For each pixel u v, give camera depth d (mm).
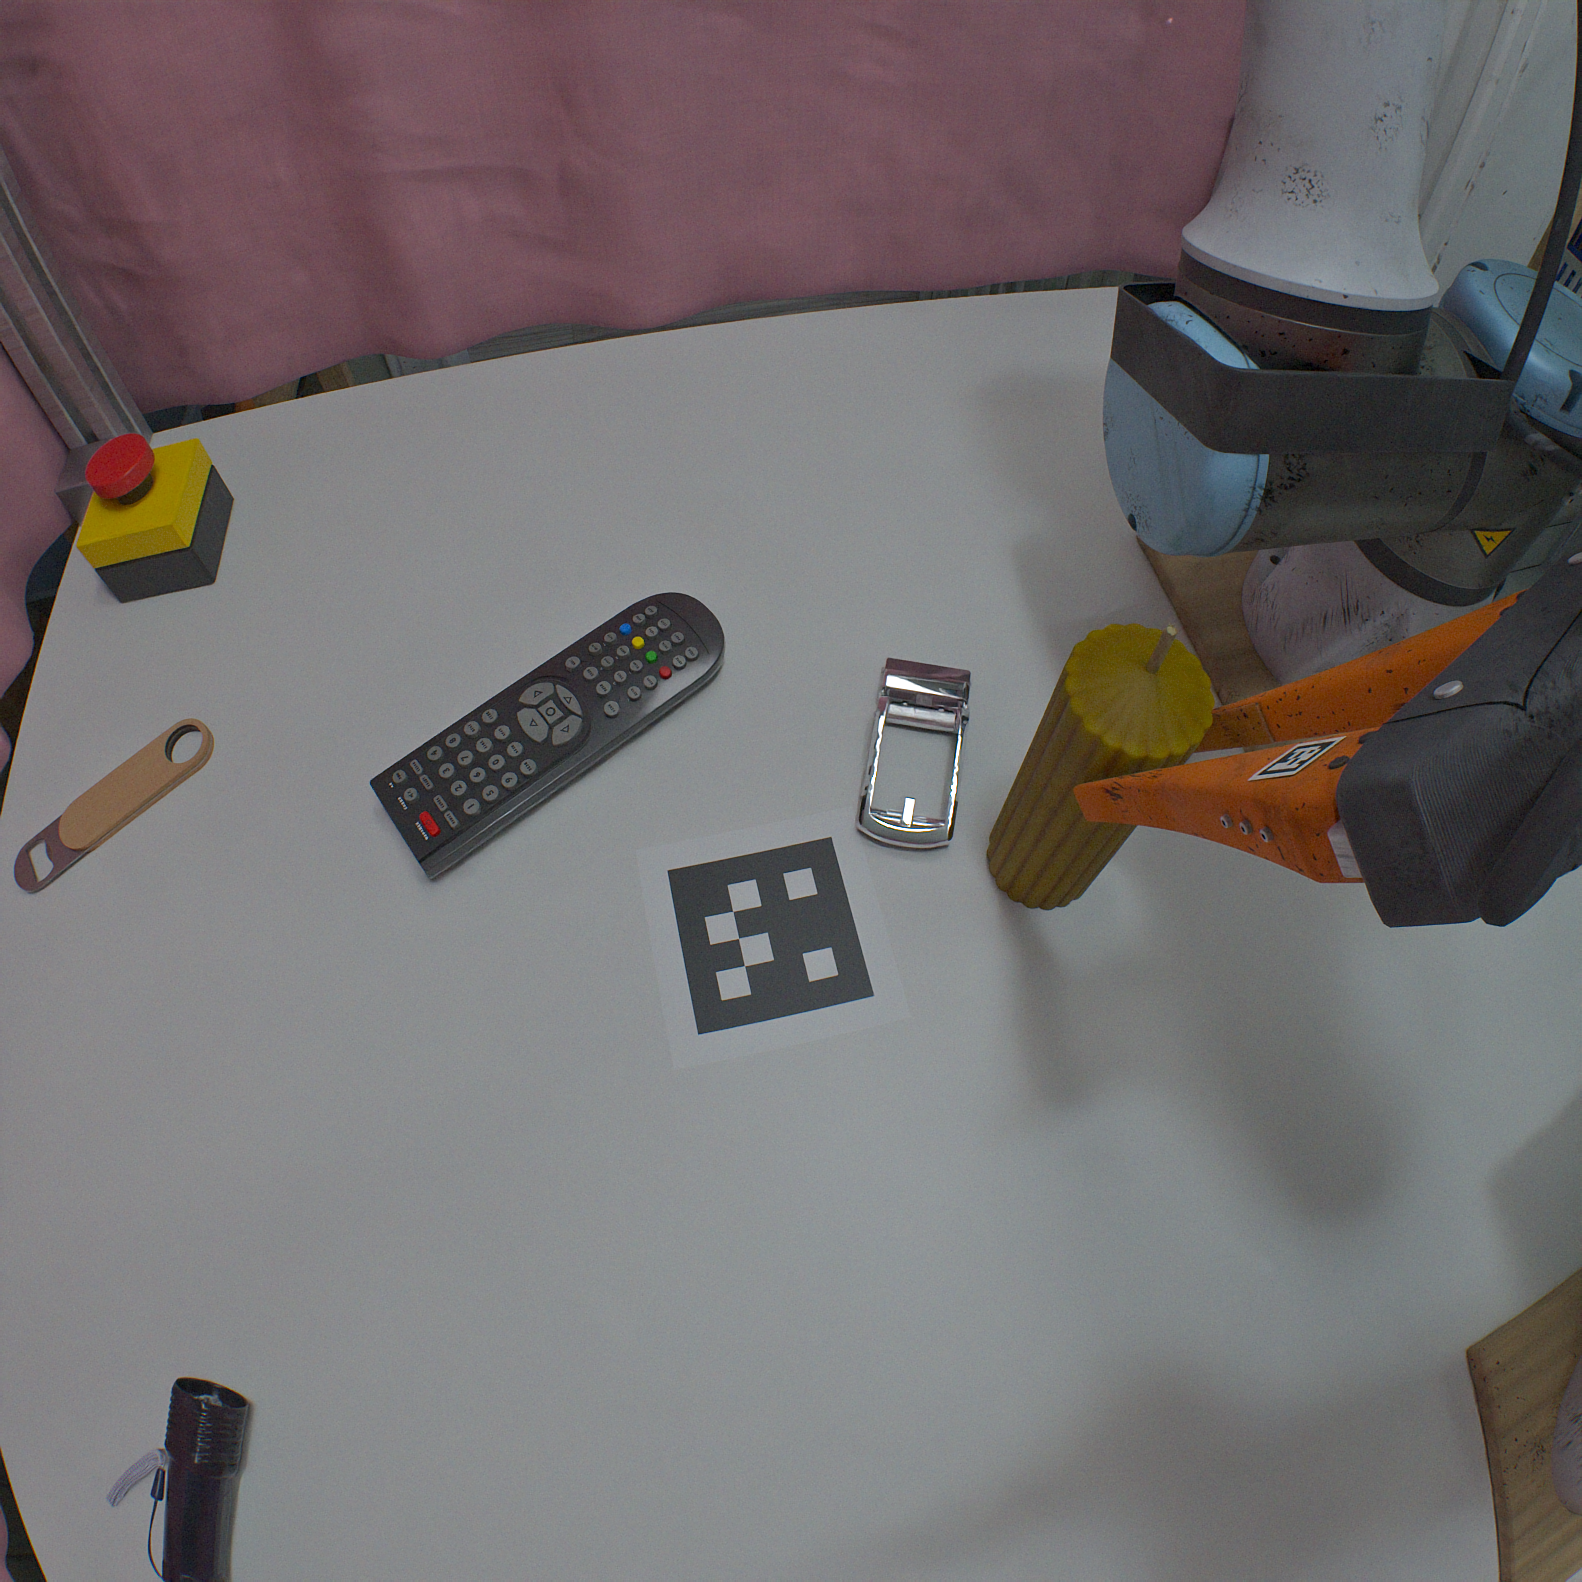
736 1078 337
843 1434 258
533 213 532
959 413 552
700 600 469
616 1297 287
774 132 518
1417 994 347
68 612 462
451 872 383
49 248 420
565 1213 304
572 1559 224
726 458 527
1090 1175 313
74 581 475
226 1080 323
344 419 551
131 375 536
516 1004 351
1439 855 126
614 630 438
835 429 542
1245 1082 331
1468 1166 300
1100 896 380
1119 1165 315
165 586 464
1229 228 261
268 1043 334
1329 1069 331
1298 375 252
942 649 453
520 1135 321
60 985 338
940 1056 342
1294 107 228
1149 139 562
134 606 465
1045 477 522
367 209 489
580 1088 333
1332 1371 258
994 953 367
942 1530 235
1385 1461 229
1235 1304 279
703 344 588
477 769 390
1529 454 282
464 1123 322
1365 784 136
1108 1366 270
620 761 417
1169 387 288
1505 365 259
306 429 547
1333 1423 244
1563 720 119
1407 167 227
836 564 483
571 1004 352
